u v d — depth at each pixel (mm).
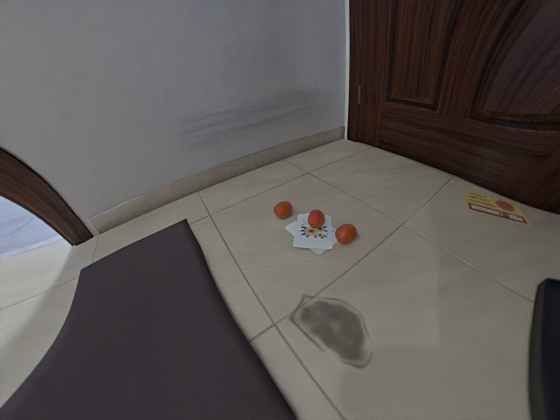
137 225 664
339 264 464
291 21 693
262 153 922
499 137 535
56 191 499
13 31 365
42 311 388
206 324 358
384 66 778
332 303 387
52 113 426
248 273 467
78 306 382
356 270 445
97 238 619
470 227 502
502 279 357
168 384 265
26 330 357
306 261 482
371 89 889
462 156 673
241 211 675
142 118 580
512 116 488
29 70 386
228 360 302
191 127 695
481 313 311
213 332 344
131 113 551
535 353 243
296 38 744
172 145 684
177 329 349
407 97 767
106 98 485
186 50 556
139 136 600
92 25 402
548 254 388
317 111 1000
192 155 747
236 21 590
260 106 815
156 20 463
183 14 493
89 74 435
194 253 519
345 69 968
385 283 408
